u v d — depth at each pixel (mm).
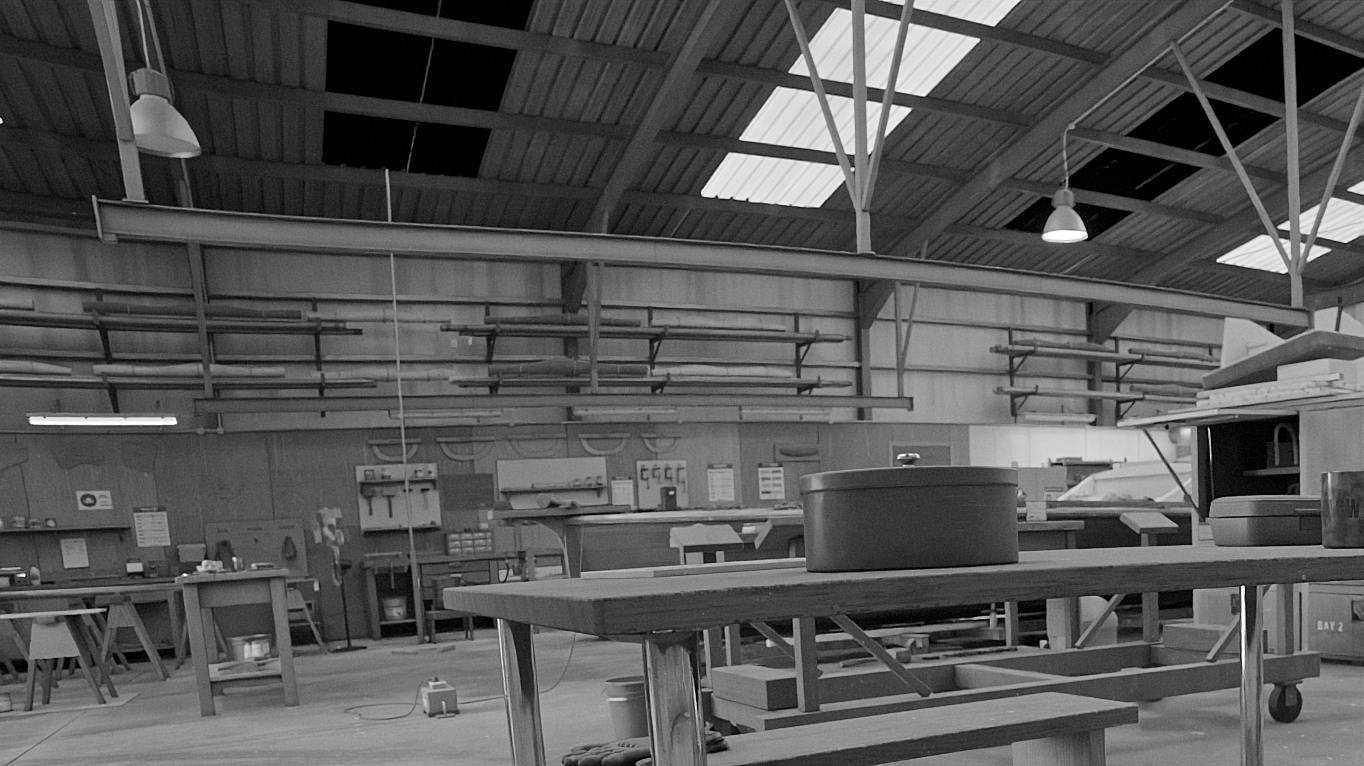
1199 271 17813
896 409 16514
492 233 6004
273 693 7220
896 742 1845
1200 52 11271
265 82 9058
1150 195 14735
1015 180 13708
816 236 14488
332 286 12003
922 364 16632
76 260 10588
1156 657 5211
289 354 11856
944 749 1902
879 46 10375
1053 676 4213
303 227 5446
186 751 4907
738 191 12883
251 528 11710
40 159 9596
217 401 10621
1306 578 1094
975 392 17225
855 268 7335
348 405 11363
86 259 10631
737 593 775
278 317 11203
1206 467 7332
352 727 5449
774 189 12981
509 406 12335
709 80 10432
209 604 6120
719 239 14049
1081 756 2125
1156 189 14573
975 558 1022
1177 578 1001
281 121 9653
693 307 14403
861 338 15790
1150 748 4209
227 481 11513
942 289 16634
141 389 10851
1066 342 17528
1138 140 13080
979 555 1024
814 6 9595
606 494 14048
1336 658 6573
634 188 12339
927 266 7634
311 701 6647
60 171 9765
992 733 1956
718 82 10497
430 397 11846
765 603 788
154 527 11159
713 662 4086
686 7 9230
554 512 6399
